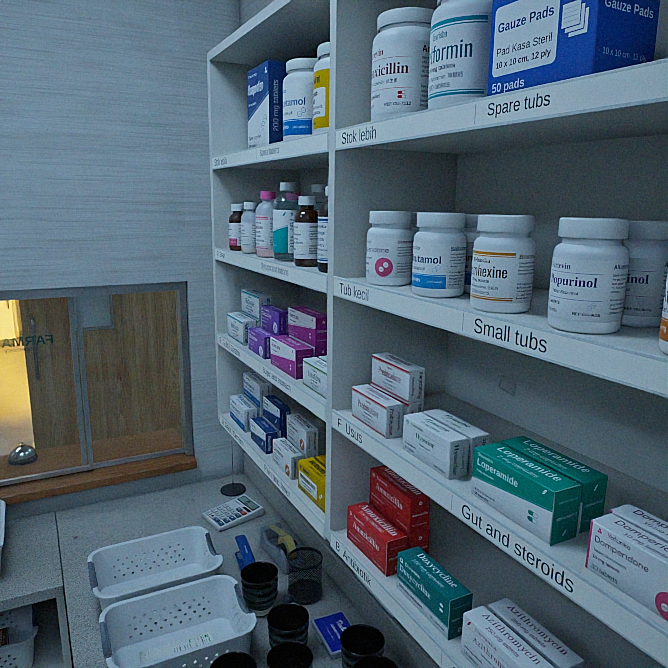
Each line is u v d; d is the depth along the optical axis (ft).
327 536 3.048
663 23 1.946
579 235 1.583
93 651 3.855
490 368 2.857
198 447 6.184
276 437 3.951
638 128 1.853
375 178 2.734
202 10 5.351
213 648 3.546
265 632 4.059
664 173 1.995
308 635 4.036
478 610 2.181
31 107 4.873
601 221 1.551
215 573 4.298
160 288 5.738
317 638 4.009
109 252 5.390
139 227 5.471
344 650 3.512
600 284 1.575
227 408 4.694
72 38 4.912
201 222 5.734
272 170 4.481
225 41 3.765
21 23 4.721
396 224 2.472
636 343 1.518
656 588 1.451
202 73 5.462
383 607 3.991
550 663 1.950
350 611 4.282
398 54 2.273
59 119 4.987
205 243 5.793
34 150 4.945
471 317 1.896
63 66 4.922
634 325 1.712
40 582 4.547
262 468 3.862
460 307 1.945
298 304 4.809
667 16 1.932
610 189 2.186
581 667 1.943
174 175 5.526
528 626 2.099
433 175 2.883
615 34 1.497
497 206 2.716
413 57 2.266
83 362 5.571
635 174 2.090
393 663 3.392
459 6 1.925
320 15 3.089
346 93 2.581
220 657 3.420
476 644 2.113
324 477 3.236
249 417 4.296
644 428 2.149
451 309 1.982
